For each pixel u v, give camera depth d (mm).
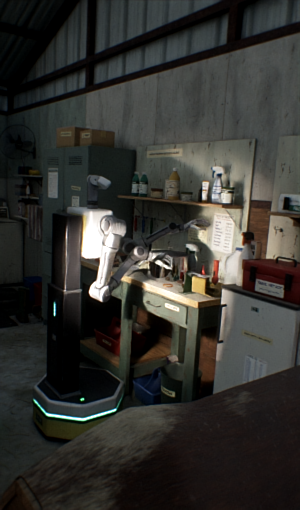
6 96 6395
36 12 4957
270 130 2669
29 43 5488
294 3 2583
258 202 2773
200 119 3153
